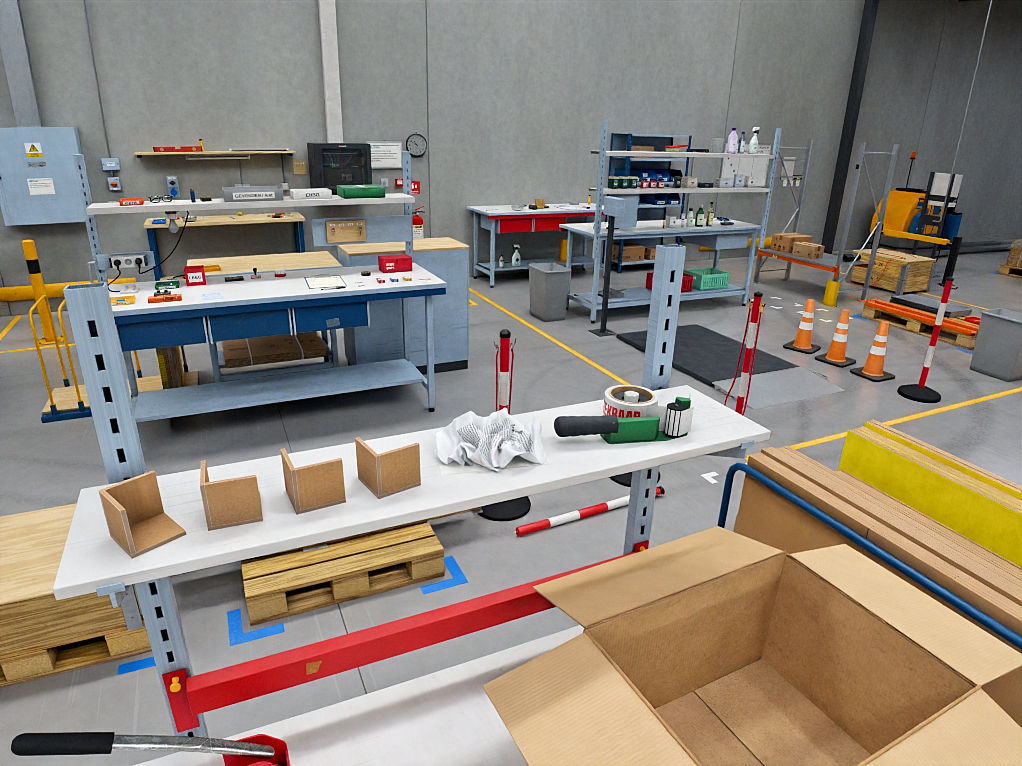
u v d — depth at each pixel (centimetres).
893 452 181.8
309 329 377.3
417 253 463.2
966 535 165.1
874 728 116.3
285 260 456.5
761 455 178.7
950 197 870.7
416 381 437.1
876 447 186.7
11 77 558.7
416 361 492.8
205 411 384.4
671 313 129.9
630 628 114.9
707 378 493.4
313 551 266.8
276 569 255.2
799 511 164.4
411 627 125.2
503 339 294.4
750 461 178.3
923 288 812.3
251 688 114.2
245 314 359.0
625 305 652.0
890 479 183.8
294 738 120.2
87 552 78.8
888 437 191.0
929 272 806.3
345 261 457.8
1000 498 159.1
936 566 132.8
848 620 118.5
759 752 118.4
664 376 135.1
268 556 263.0
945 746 88.6
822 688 126.2
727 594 125.4
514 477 99.1
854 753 118.0
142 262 376.8
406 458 93.0
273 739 104.7
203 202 372.9
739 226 680.7
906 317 644.4
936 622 114.5
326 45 659.6
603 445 109.7
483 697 130.5
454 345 501.7
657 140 871.6
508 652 142.2
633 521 147.5
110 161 617.3
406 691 131.5
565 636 147.1
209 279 397.2
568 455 106.1
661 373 138.1
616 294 673.7
